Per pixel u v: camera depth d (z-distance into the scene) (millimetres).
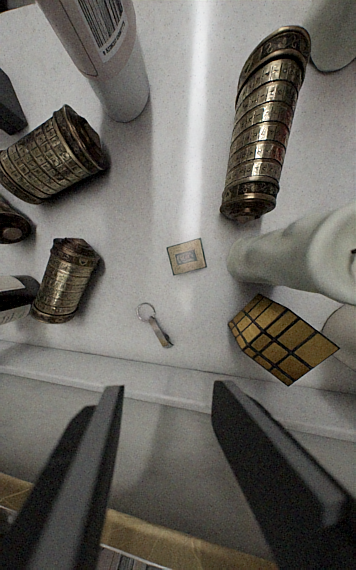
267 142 104
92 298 208
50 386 185
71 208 186
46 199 176
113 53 105
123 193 172
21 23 154
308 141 135
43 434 135
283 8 121
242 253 140
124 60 111
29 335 243
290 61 94
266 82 98
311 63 125
